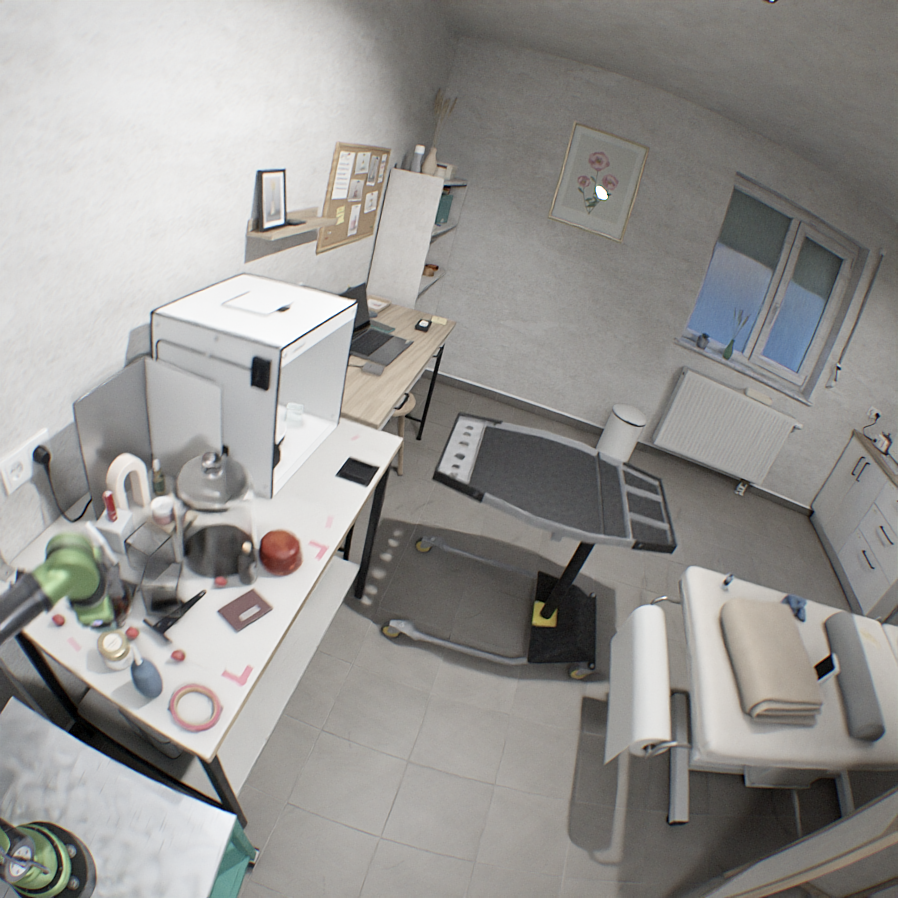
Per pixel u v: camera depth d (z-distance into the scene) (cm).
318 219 173.8
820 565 277.6
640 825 125.4
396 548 223.3
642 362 321.6
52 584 39.1
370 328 225.4
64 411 91.7
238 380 106.6
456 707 161.7
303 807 118.7
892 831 41.3
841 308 259.6
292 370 149.0
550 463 169.8
